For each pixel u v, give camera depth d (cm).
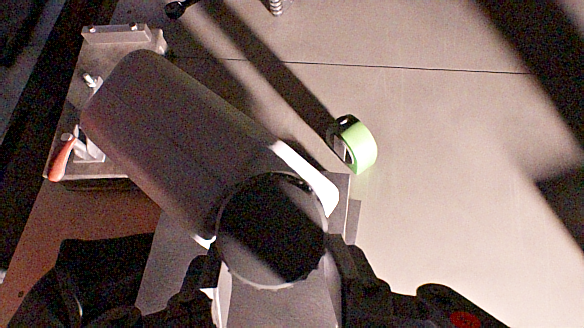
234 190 13.4
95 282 53.8
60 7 84.3
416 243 52.3
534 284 49.0
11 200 95.8
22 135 97.5
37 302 51.2
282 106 63.1
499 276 49.7
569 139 56.4
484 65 62.8
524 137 57.1
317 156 58.9
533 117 58.3
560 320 47.1
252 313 44.6
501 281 49.5
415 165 56.9
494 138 57.5
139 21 73.7
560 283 48.8
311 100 63.0
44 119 104.2
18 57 79.4
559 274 49.2
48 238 57.4
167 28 72.3
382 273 51.2
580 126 57.0
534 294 48.5
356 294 11.6
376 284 11.8
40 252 56.6
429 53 64.8
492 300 48.7
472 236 52.0
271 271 13.2
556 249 50.4
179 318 10.9
